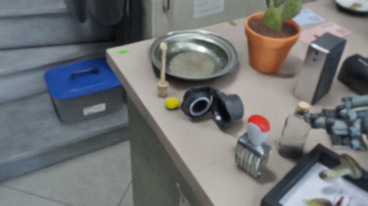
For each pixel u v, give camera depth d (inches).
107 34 75.82
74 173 67.70
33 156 65.41
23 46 73.05
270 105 28.81
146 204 40.67
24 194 63.91
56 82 66.83
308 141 26.14
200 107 27.07
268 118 27.70
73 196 64.08
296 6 27.84
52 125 68.29
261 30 30.38
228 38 35.82
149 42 34.62
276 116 27.91
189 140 25.66
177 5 63.80
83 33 74.43
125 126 71.73
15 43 72.29
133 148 39.11
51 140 65.56
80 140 67.38
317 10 41.08
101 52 76.05
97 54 75.88
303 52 34.63
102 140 70.98
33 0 70.58
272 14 29.96
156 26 64.22
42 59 70.35
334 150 25.62
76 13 56.30
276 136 26.35
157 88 28.79
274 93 29.93
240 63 32.81
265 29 30.36
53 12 69.58
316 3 42.36
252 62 31.87
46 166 68.11
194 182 23.65
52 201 63.15
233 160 24.52
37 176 66.81
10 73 69.46
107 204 63.24
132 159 40.71
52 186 65.39
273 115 27.97
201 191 23.05
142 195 41.13
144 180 38.72
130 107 36.01
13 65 68.53
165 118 27.17
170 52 33.14
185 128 26.50
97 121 69.62
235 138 26.01
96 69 68.47
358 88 29.85
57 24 72.01
